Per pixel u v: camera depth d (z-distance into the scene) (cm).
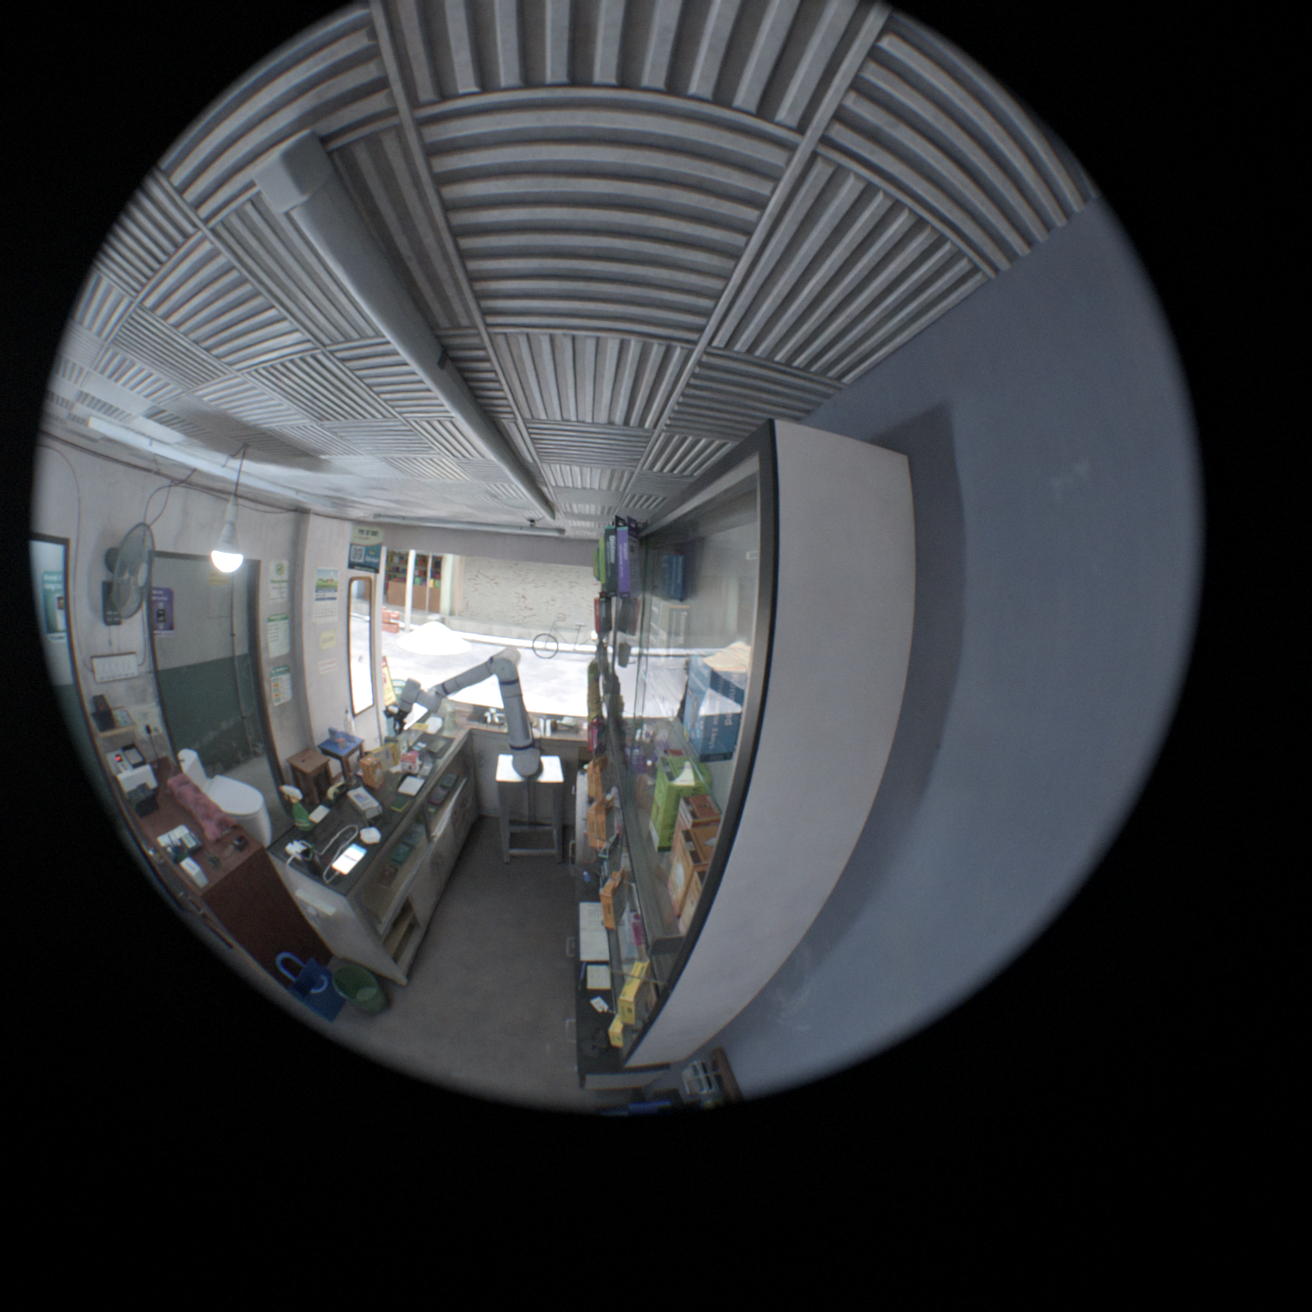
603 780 82.6
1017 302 7.6
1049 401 7.5
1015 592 10.6
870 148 5.9
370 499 123.0
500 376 34.0
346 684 203.9
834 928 11.8
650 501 96.1
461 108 6.2
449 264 17.7
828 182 9.3
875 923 8.6
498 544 242.8
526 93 6.1
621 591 61.3
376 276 15.1
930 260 10.9
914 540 20.2
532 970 61.9
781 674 17.9
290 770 120.1
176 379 16.5
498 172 10.9
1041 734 5.8
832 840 16.4
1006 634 10.7
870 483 20.3
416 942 56.2
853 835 16.5
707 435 47.1
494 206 13.3
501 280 19.9
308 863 40.5
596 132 8.9
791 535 19.1
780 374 29.4
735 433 45.3
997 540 12.5
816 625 18.5
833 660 18.3
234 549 44.5
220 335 15.0
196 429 33.4
